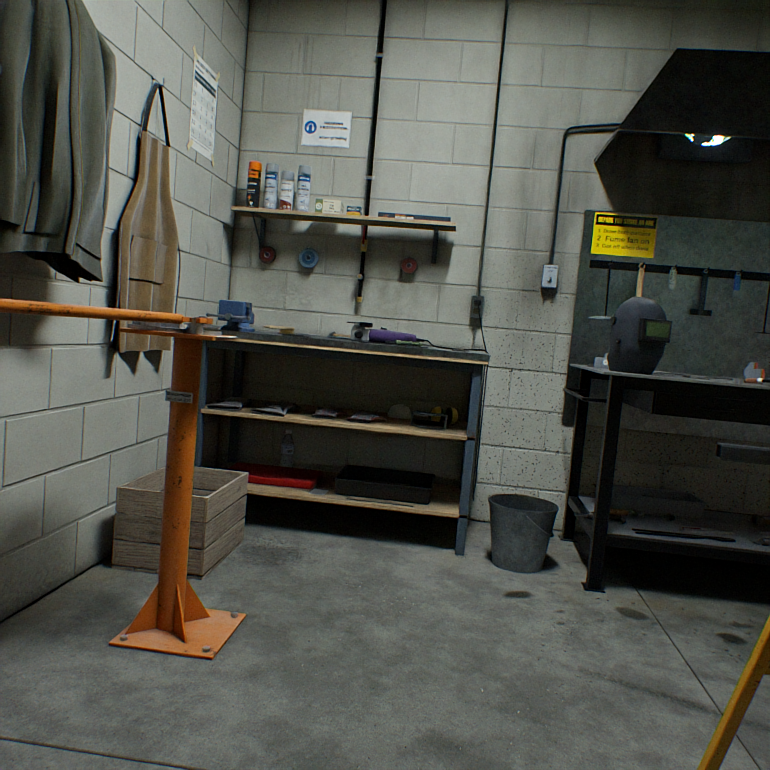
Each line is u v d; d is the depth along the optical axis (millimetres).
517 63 3381
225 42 3236
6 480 1945
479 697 1808
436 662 1980
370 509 3601
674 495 3284
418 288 3506
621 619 2421
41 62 1698
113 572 2435
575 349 3427
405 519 3468
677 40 3294
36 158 1728
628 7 3311
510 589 2618
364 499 3051
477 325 3486
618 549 3277
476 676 1919
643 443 3435
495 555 2874
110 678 1739
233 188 3540
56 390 2146
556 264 3425
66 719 1552
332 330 3570
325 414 3094
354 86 3475
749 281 3316
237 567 2592
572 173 3390
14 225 1675
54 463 2173
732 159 3238
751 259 3309
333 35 3472
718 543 2702
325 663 1916
